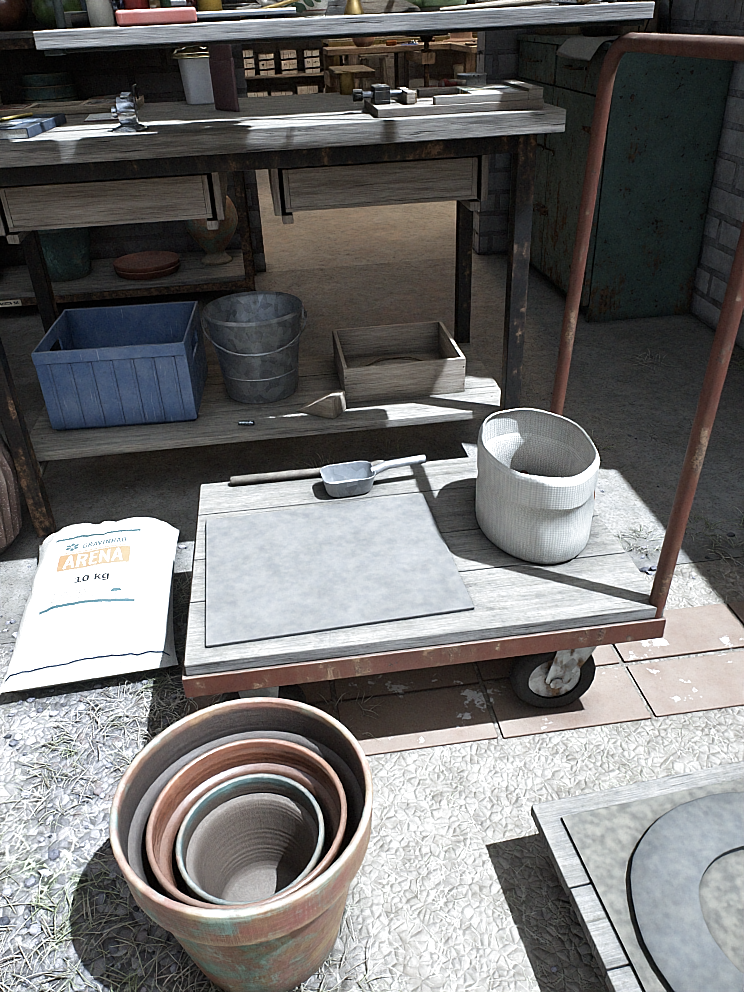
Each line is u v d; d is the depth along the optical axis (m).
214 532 1.400
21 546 1.845
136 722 1.375
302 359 2.220
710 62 2.539
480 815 1.191
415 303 3.212
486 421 1.387
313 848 0.990
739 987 0.846
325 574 1.282
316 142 1.475
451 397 1.969
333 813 0.996
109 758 1.295
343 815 0.943
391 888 1.099
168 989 0.997
